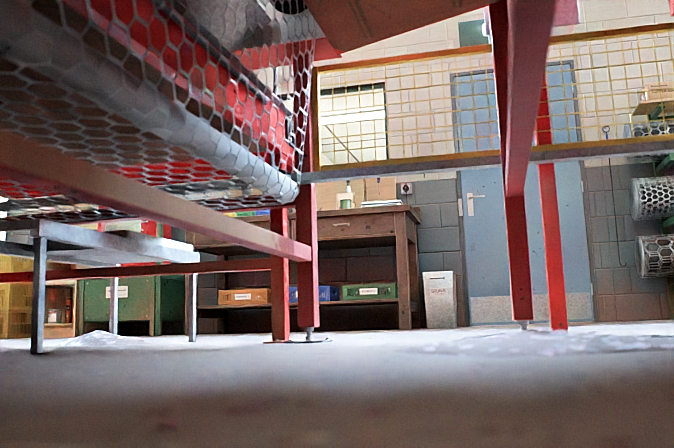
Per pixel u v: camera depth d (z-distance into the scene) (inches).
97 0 50.40
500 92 77.12
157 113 48.29
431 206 201.91
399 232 175.48
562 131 194.96
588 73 195.51
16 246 86.57
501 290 192.60
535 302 189.52
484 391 21.20
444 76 207.20
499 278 193.28
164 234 214.84
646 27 79.10
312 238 85.08
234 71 75.63
